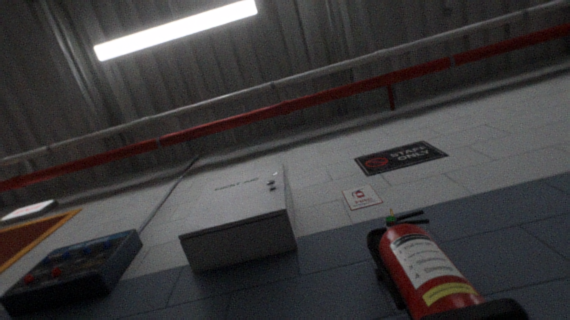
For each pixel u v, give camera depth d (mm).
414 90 2606
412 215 887
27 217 2282
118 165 2514
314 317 763
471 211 980
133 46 2413
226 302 897
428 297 556
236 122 2270
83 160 2365
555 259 730
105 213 1936
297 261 983
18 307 1109
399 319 695
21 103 2647
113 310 1006
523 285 690
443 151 1444
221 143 2731
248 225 1013
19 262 1583
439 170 1285
